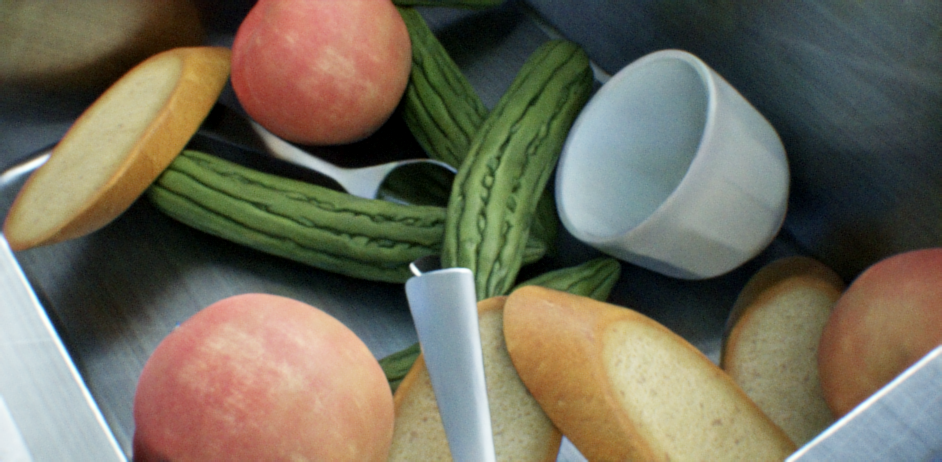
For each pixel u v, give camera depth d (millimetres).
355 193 539
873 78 436
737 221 466
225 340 344
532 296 412
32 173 575
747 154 460
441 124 541
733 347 470
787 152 503
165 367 344
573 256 529
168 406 338
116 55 570
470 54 617
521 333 400
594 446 386
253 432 330
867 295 406
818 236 512
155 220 552
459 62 613
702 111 516
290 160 550
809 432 444
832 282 492
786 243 528
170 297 523
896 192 455
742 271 519
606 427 382
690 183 445
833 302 482
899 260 411
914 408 222
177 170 528
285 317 354
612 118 519
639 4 547
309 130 523
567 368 389
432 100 548
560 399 389
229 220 520
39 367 236
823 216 503
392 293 519
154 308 519
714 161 447
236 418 331
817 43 454
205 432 332
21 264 536
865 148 459
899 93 428
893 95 431
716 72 520
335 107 513
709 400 408
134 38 570
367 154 574
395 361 457
